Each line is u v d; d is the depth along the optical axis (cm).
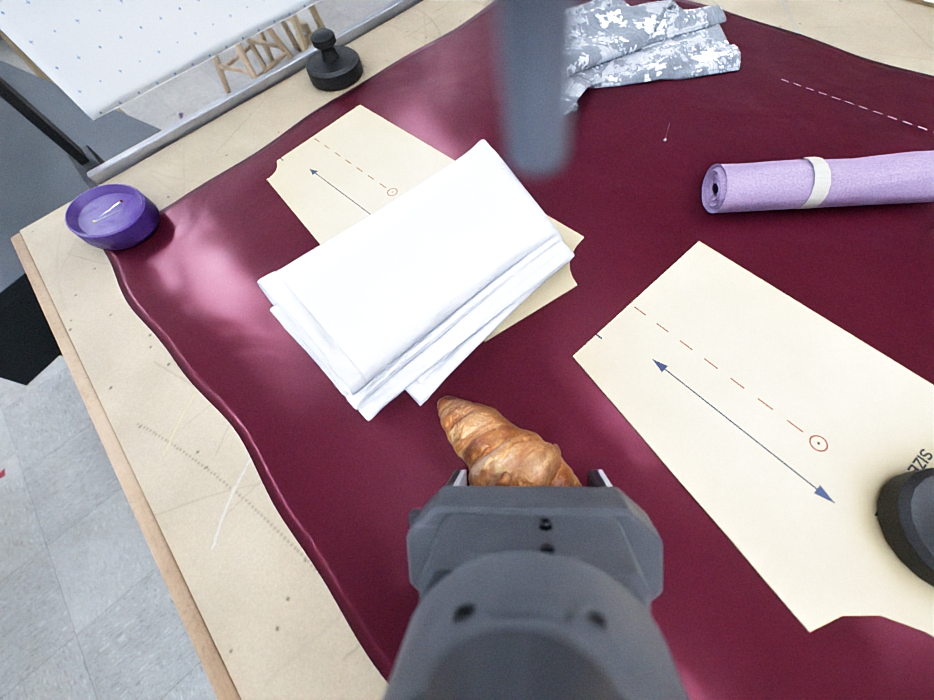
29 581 115.4
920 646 23.1
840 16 50.7
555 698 5.2
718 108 45.1
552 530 16.6
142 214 42.8
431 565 14.7
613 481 28.6
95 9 42.6
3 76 94.5
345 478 30.5
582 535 16.1
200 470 32.0
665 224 38.5
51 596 113.0
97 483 126.7
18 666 106.0
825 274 34.4
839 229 36.3
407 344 27.9
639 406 30.7
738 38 50.6
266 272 40.6
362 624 26.1
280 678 25.3
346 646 25.7
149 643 105.4
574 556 14.7
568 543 15.6
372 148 47.5
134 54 46.7
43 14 40.5
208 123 53.5
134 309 40.0
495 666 5.7
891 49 46.9
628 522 17.4
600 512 17.6
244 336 37.3
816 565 25.1
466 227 31.8
